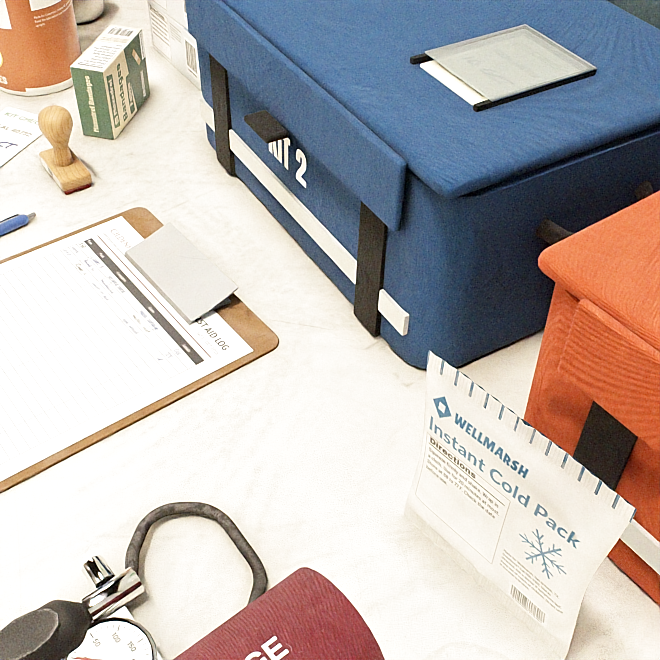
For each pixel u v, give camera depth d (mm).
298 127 668
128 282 743
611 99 612
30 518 579
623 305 460
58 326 703
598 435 516
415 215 587
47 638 483
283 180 762
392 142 572
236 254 780
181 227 806
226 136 834
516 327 692
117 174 863
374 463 619
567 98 612
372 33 674
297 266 771
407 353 678
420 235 593
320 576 466
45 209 819
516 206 584
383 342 706
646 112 603
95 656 495
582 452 535
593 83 628
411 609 540
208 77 829
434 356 475
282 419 646
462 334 655
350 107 604
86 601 509
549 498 446
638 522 524
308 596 455
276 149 751
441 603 544
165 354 684
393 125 580
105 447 623
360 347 701
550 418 554
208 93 845
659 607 546
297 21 685
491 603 545
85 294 731
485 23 692
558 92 617
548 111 598
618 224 509
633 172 635
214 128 856
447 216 570
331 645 438
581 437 530
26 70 942
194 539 571
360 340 707
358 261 681
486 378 681
